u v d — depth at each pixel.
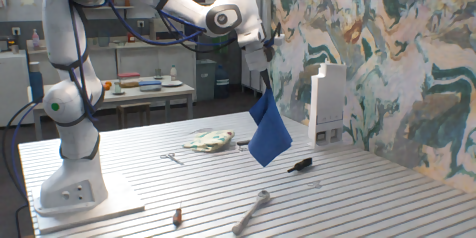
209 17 1.318
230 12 1.320
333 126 1.917
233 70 6.951
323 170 1.672
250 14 1.349
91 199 1.365
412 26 1.589
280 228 1.262
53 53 1.250
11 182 3.726
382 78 1.747
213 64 6.398
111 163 1.741
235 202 1.418
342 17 1.902
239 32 1.373
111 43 5.948
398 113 1.698
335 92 1.876
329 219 1.320
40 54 5.205
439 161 1.562
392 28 1.670
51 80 5.327
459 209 1.372
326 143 1.922
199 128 2.187
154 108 5.979
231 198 1.446
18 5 5.450
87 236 1.221
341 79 1.877
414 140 1.647
